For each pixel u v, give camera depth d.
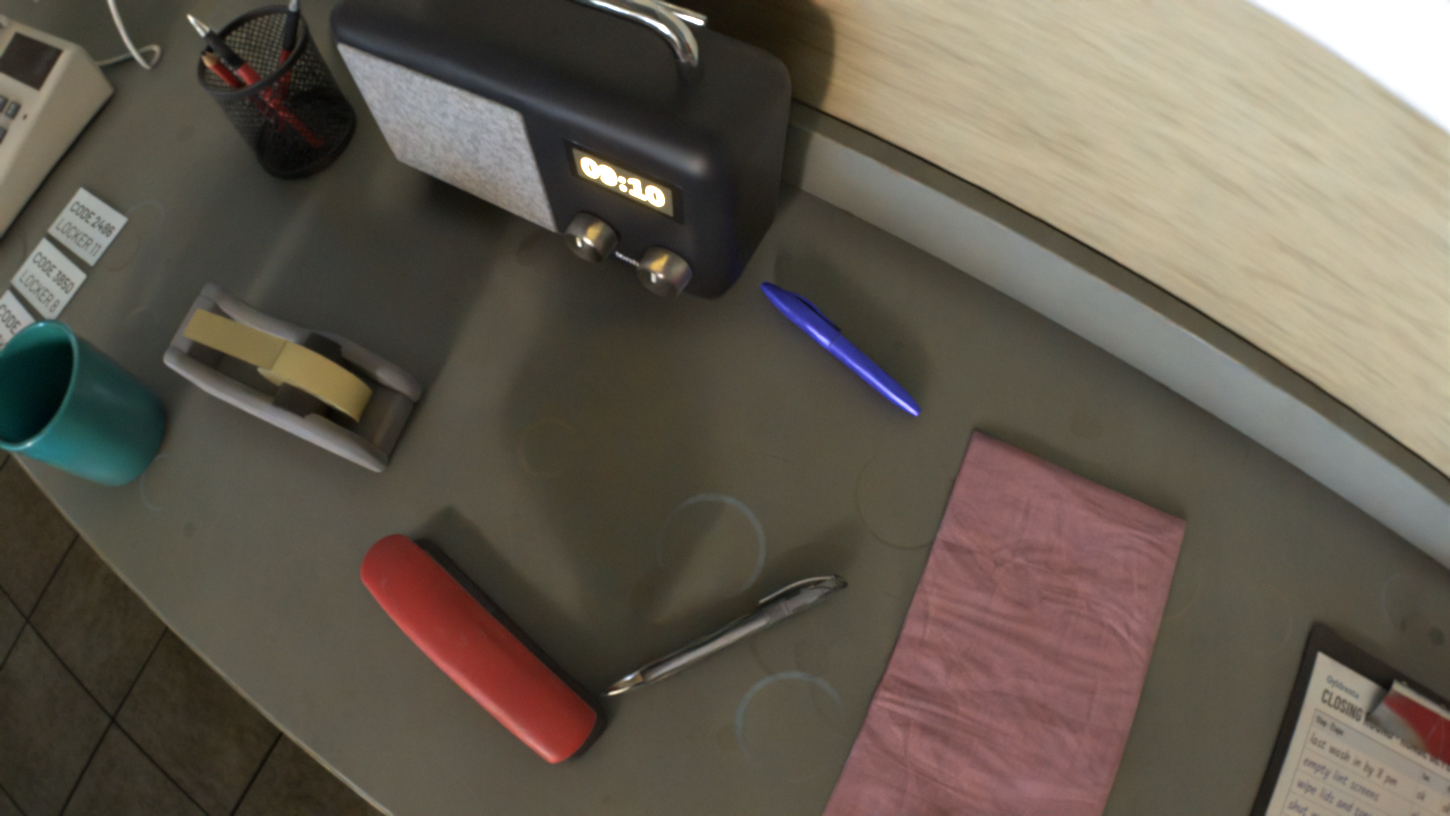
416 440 0.442
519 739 0.384
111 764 1.149
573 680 0.389
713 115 0.333
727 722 0.388
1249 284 0.368
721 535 0.424
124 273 0.486
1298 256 0.332
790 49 0.423
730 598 0.412
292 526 0.423
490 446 0.441
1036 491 0.428
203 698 1.204
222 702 1.204
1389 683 0.379
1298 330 0.370
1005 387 0.454
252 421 0.446
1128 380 0.456
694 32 0.353
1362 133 0.258
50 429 0.344
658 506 0.429
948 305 0.474
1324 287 0.335
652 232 0.401
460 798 0.372
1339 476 0.413
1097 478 0.434
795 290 0.476
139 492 0.428
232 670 0.392
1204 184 0.336
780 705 0.392
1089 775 0.371
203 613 0.403
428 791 0.373
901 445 0.442
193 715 1.192
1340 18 0.053
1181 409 0.449
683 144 0.332
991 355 0.462
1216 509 0.426
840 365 0.459
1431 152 0.241
